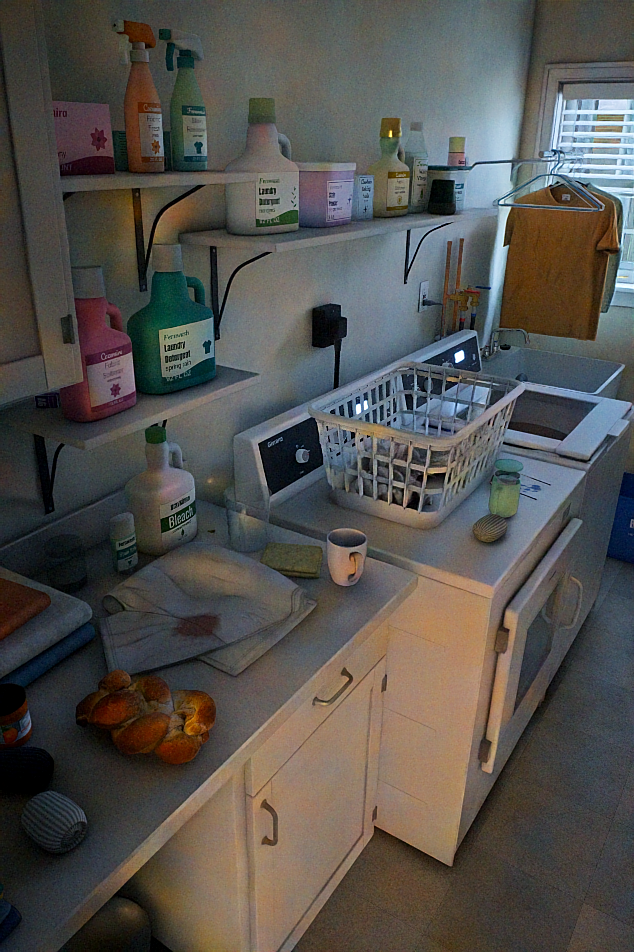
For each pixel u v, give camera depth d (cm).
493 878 189.5
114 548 150.5
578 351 346.7
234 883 135.2
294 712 122.4
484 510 185.2
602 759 227.4
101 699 110.7
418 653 170.3
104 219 148.0
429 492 169.1
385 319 260.7
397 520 178.2
